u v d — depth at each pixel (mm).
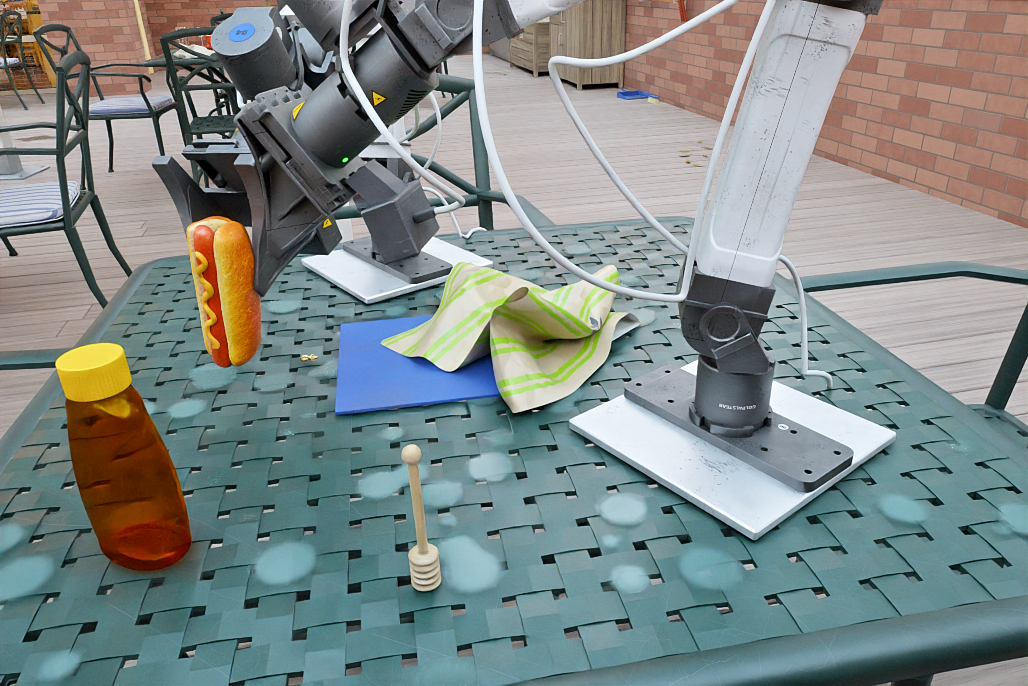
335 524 573
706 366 619
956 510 568
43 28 4268
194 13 10705
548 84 8373
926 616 475
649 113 6483
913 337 2455
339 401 729
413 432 685
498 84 8494
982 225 3480
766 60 509
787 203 546
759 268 561
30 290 3054
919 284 2861
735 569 519
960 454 632
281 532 567
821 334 845
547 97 7488
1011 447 638
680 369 735
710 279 570
